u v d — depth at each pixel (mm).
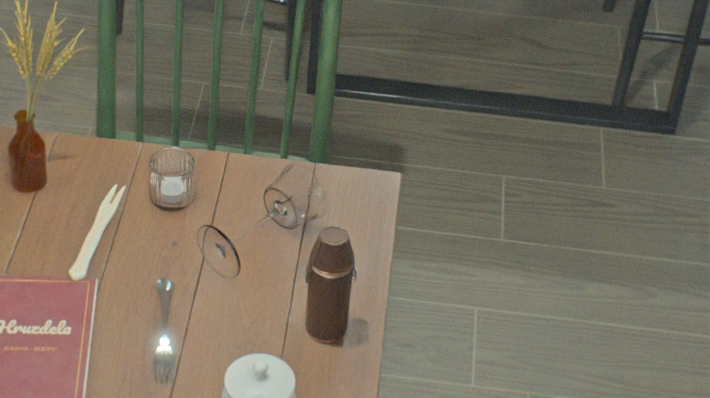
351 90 3549
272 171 2226
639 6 3403
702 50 3781
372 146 3438
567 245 3226
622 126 3518
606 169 3420
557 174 3398
